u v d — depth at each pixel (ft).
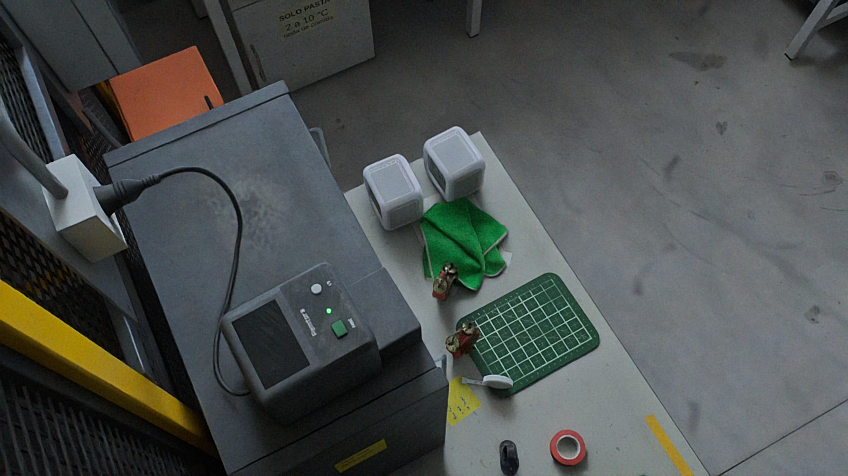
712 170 8.099
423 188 5.075
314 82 8.706
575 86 8.615
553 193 8.012
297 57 8.064
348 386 2.884
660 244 7.729
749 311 7.397
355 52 8.467
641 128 8.349
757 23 8.960
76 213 2.468
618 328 7.344
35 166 2.309
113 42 3.817
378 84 8.678
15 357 1.839
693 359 7.197
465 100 8.558
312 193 3.390
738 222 7.822
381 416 2.948
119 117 6.001
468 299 4.720
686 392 7.061
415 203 4.690
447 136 4.813
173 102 5.692
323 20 7.777
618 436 4.337
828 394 7.032
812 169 8.081
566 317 4.643
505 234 4.854
